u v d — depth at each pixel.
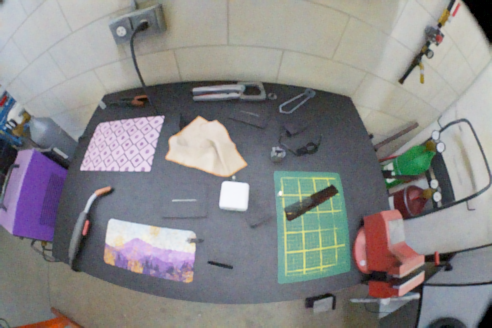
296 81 0.606
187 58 0.519
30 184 0.401
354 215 0.402
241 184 0.398
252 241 0.381
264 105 0.555
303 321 0.898
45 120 0.497
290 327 0.883
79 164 0.456
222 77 0.611
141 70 0.541
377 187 0.437
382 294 0.233
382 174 0.457
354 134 0.522
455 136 0.401
